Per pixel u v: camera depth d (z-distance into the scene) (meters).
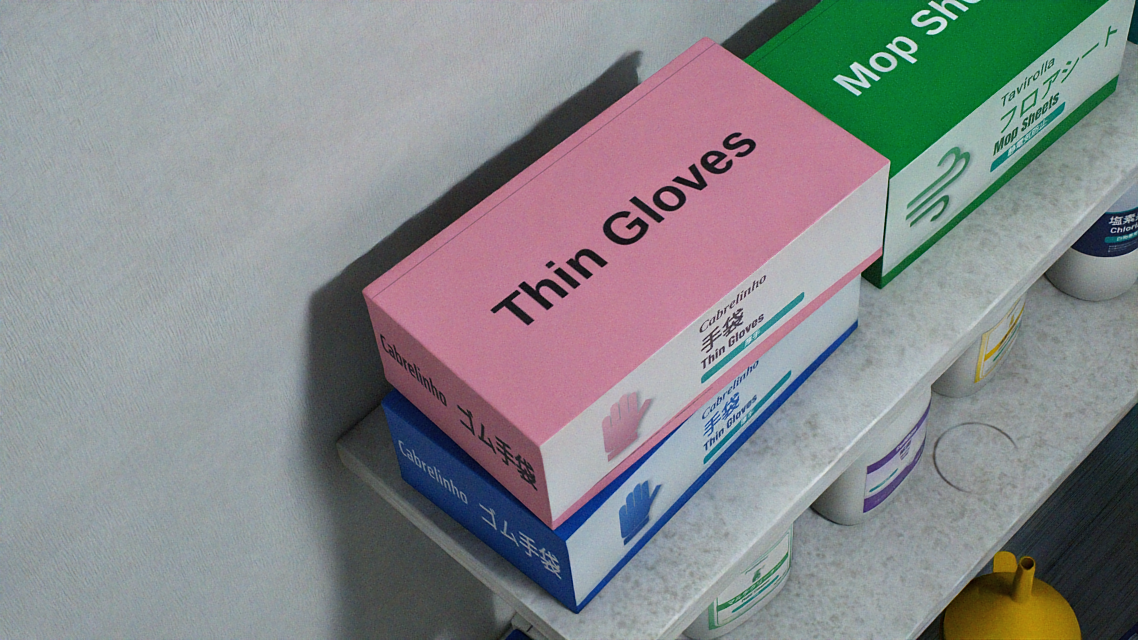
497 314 0.833
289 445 0.942
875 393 0.959
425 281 0.848
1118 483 1.728
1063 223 1.015
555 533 0.845
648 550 0.915
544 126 0.955
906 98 0.958
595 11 0.933
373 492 1.029
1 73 0.674
